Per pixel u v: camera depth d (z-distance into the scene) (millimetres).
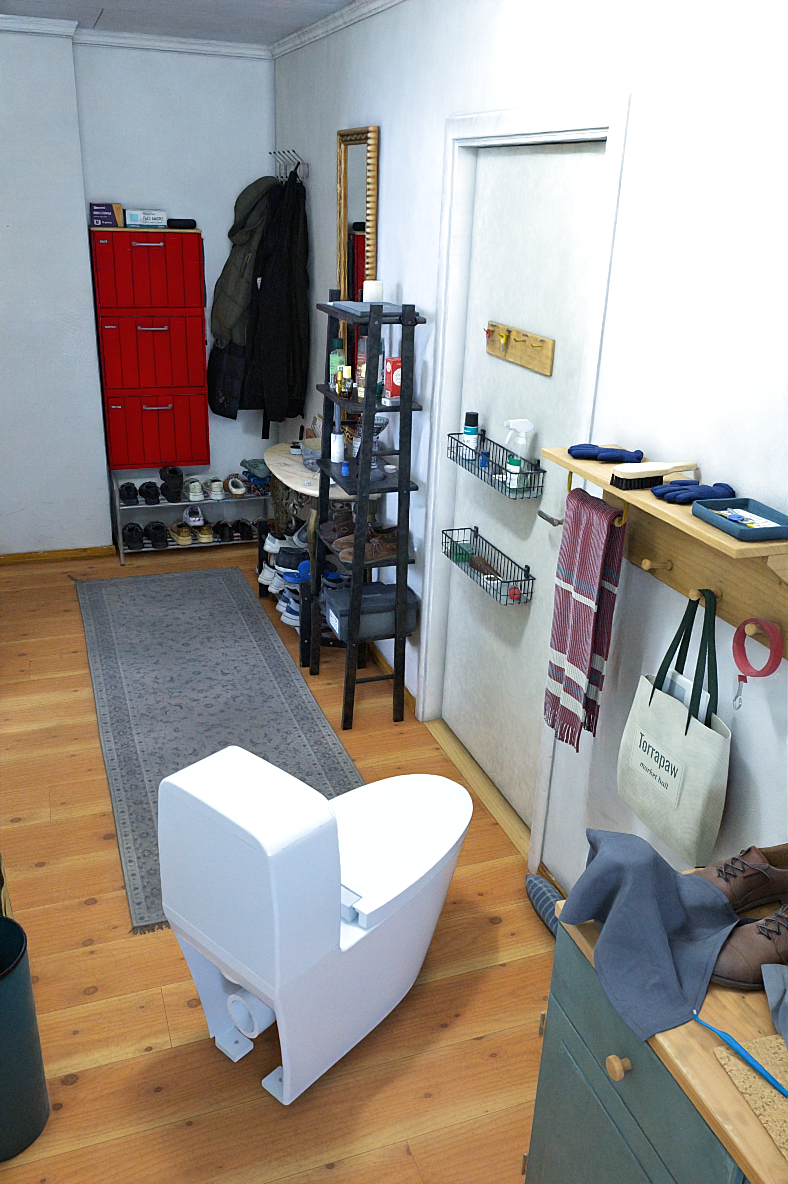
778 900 1627
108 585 4658
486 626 3121
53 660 3927
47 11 3883
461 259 2954
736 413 1804
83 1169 1917
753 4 1659
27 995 1868
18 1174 1902
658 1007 1403
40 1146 1959
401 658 3475
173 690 3723
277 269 4435
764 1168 1177
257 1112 2049
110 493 5141
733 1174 1221
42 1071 1972
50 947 2465
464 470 3161
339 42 3711
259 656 4022
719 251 1803
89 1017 2264
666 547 2022
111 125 4500
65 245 4424
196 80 4551
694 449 1931
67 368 4626
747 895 1581
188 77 4535
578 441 2320
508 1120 2054
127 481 5148
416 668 3600
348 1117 2046
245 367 4929
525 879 2779
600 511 2017
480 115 2636
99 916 2575
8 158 4218
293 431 5005
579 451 2045
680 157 1881
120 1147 1963
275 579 4309
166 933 2526
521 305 2682
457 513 3251
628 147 2037
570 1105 1628
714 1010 1404
